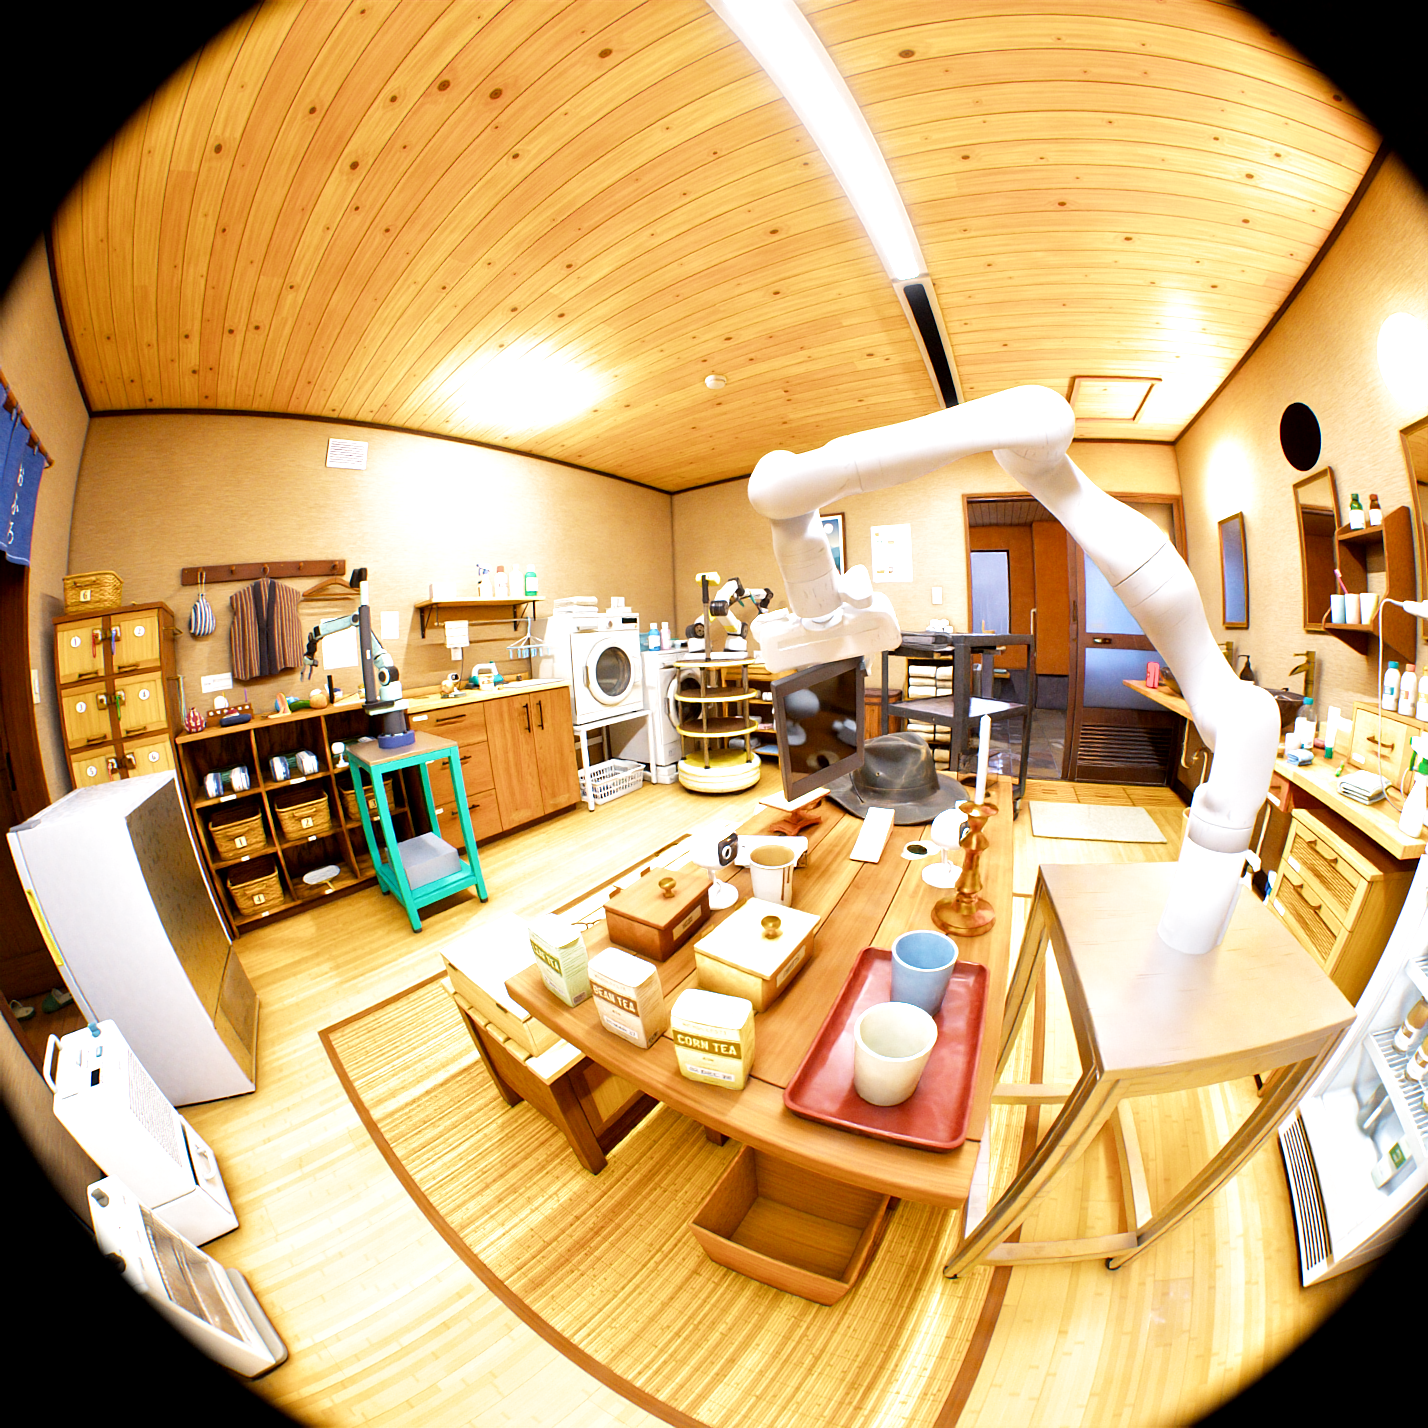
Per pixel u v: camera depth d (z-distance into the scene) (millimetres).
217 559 1213
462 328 1315
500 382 1817
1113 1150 512
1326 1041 141
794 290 1383
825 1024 367
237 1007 641
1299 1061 169
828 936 538
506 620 2587
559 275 1159
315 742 1753
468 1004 698
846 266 1218
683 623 4361
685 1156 725
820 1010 411
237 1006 645
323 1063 720
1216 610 1838
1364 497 504
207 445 1017
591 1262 430
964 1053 319
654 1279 412
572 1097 631
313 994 965
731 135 638
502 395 1857
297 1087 596
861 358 1892
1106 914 486
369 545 1963
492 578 2711
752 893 651
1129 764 2626
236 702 1375
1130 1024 298
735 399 2369
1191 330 993
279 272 573
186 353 577
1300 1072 158
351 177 407
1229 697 335
